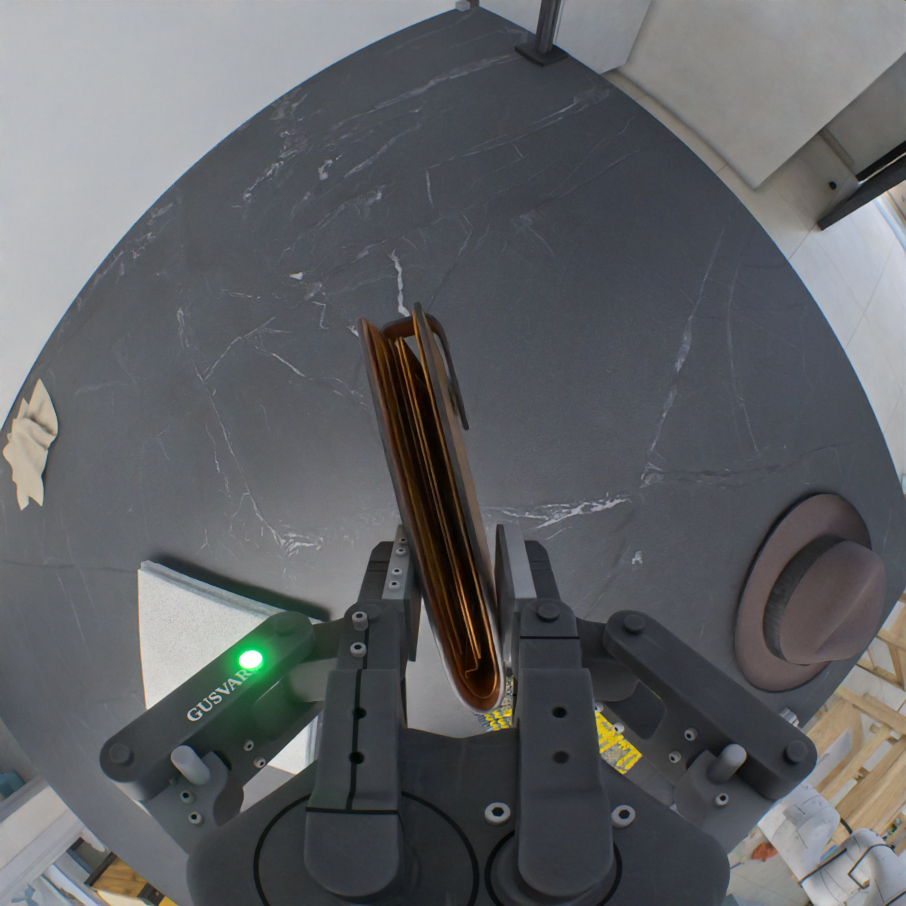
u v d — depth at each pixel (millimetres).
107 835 497
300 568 467
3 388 437
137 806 487
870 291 1240
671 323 453
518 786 52
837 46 364
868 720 1264
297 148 460
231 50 320
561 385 457
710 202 448
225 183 464
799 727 433
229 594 448
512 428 459
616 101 448
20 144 191
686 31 808
